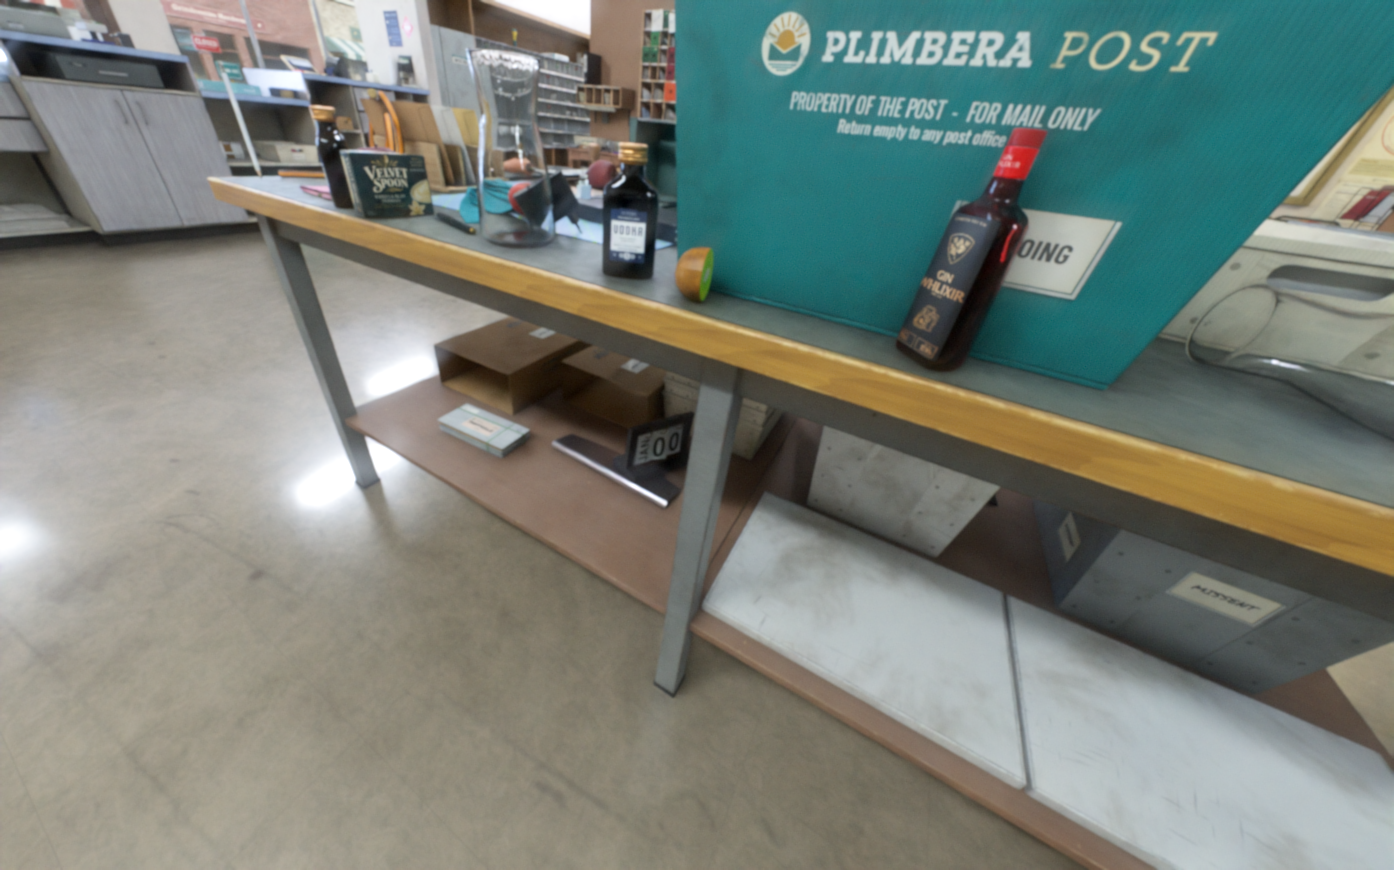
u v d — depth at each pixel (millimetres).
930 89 335
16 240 2656
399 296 2578
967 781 598
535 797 726
